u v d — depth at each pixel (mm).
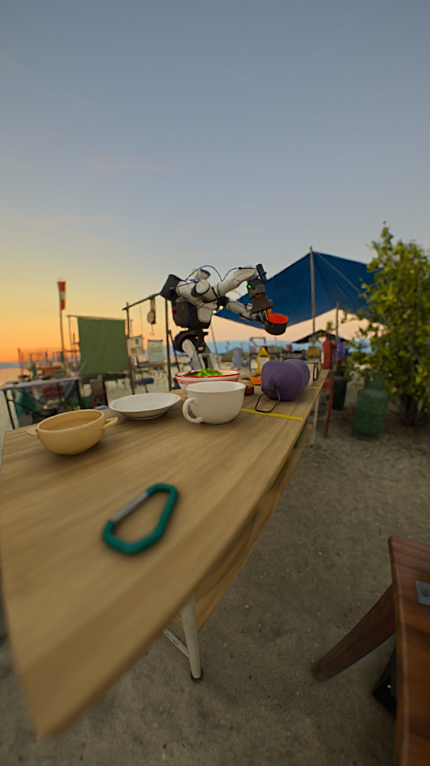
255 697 224
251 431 359
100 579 95
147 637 66
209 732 155
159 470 238
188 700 221
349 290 4041
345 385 2461
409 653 70
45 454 256
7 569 82
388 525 696
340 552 629
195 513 166
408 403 1919
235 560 482
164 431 369
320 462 1356
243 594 521
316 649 315
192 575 105
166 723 168
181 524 152
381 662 232
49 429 278
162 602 86
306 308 5587
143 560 115
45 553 104
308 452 1525
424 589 115
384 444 1482
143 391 4527
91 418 337
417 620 92
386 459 1254
